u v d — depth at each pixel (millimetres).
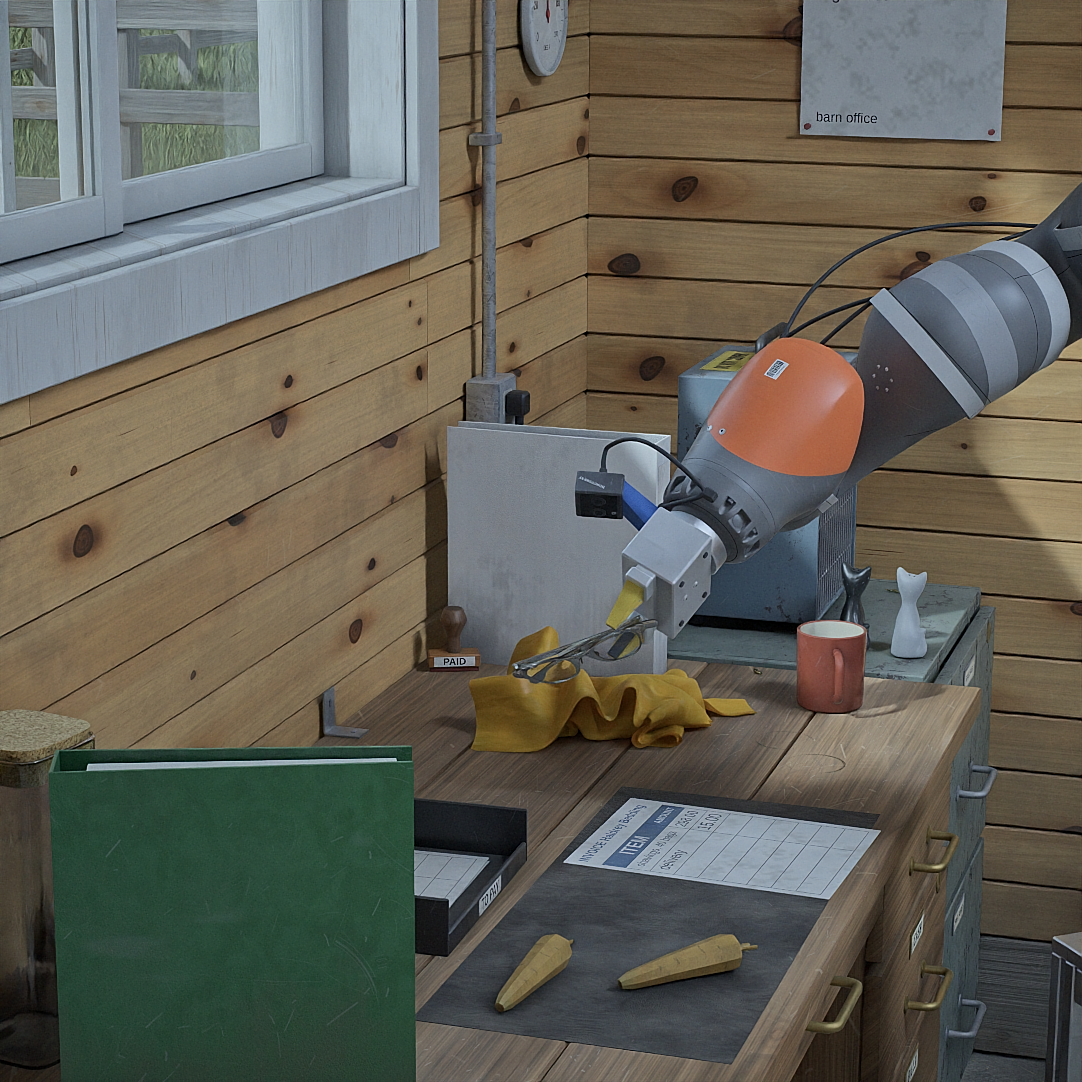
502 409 3402
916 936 3059
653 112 3798
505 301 3537
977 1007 3672
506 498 3247
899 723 3078
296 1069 2053
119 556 2509
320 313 2932
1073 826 3848
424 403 3270
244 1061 2047
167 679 2630
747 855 2653
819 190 3751
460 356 3383
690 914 2501
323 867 2016
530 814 2770
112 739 2524
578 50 3758
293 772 1996
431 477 3314
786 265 3790
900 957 2973
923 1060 3200
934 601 3645
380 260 3041
